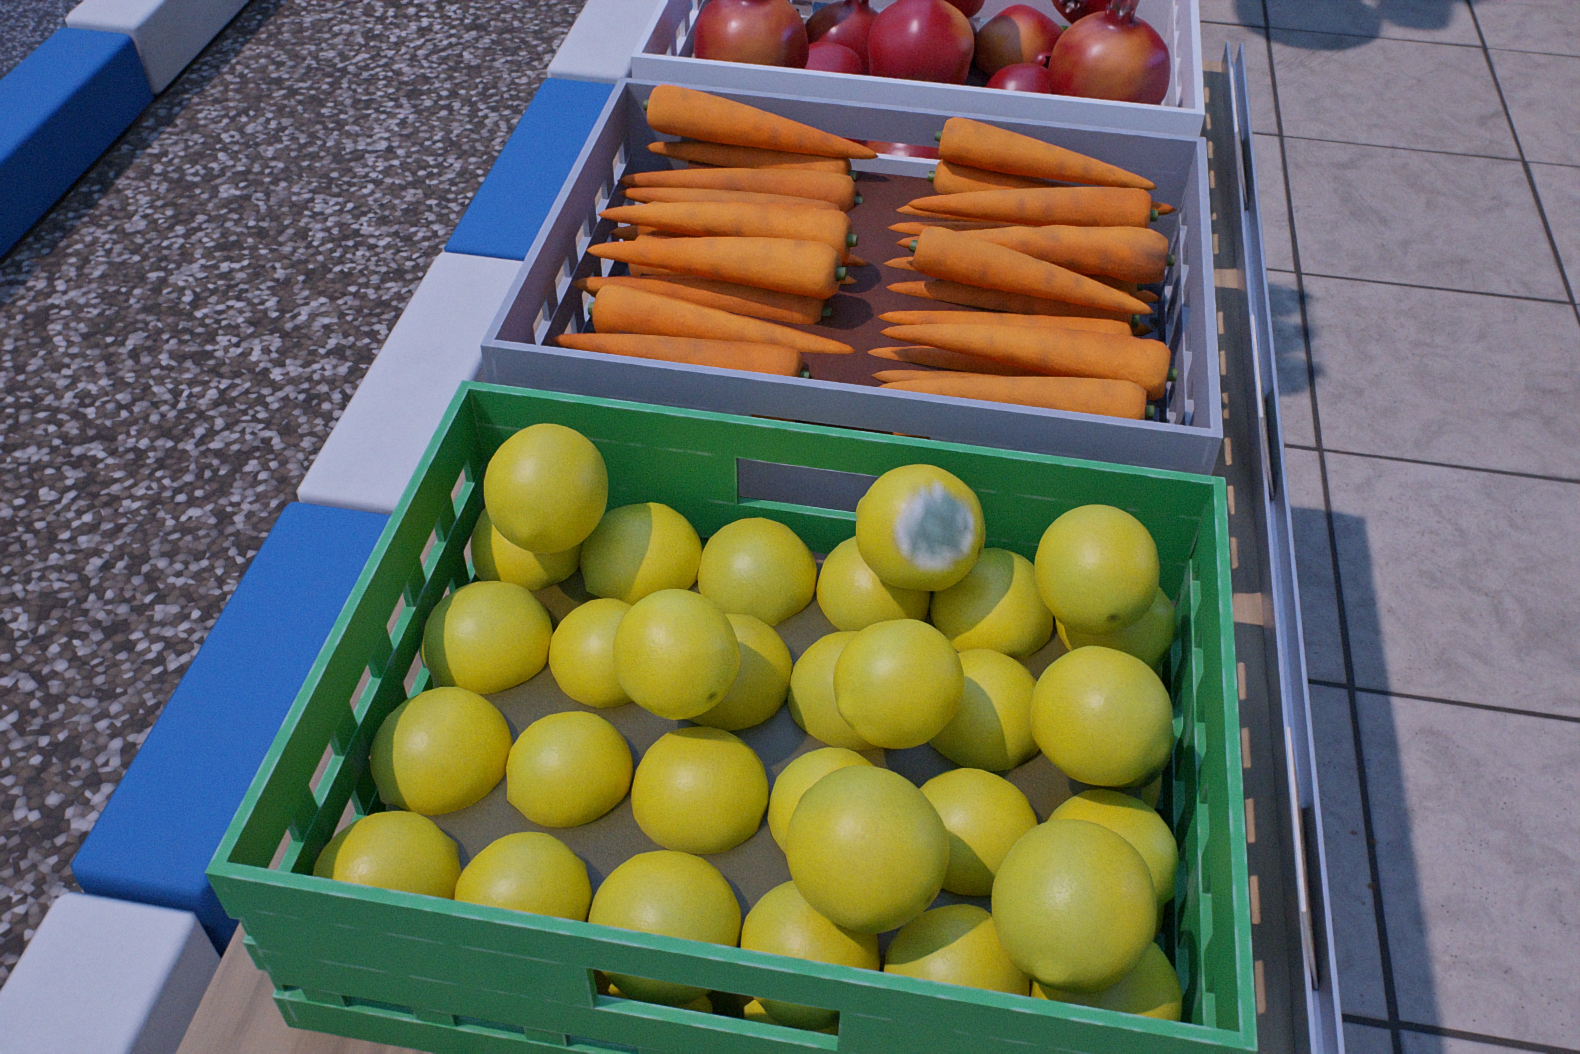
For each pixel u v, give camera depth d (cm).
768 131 94.8
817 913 58.8
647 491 78.4
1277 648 78.1
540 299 85.3
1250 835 72.5
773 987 53.6
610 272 100.5
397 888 60.0
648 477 77.6
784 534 74.6
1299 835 64.5
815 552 79.6
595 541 74.4
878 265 90.2
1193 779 65.9
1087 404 75.1
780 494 81.9
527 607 71.0
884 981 52.3
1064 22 123.6
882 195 95.9
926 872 54.8
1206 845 61.6
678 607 62.6
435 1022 61.6
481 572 75.6
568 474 68.7
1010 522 75.3
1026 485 73.2
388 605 68.1
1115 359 77.2
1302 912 61.9
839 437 73.1
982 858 61.9
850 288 88.5
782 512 77.7
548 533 69.2
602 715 69.4
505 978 57.0
